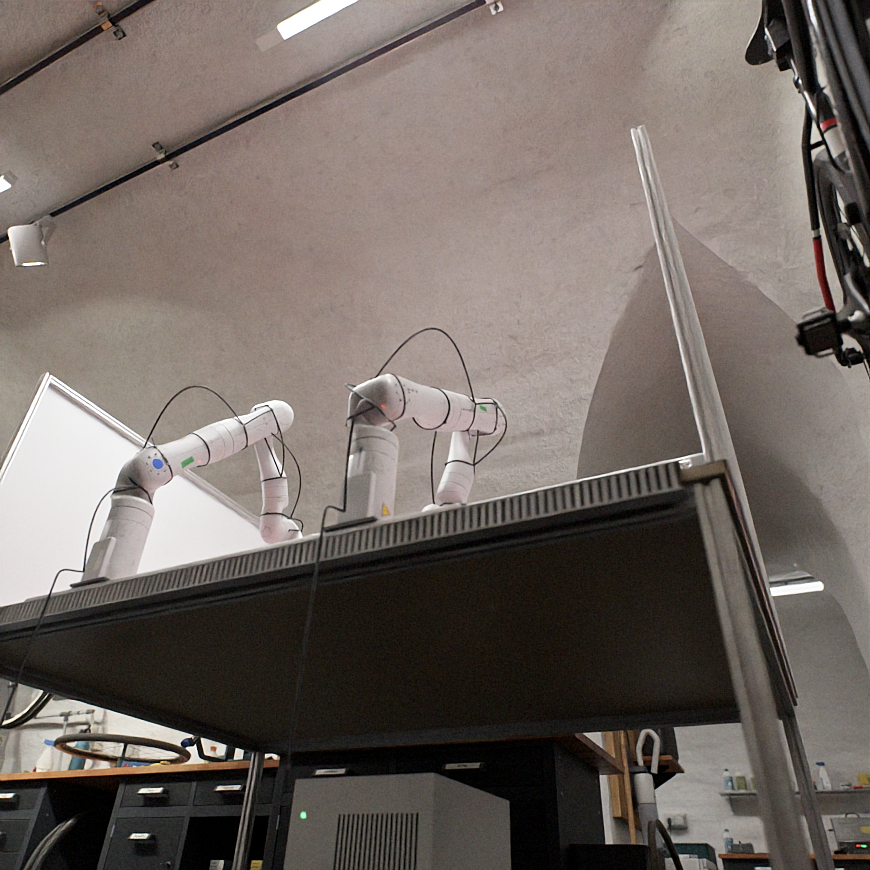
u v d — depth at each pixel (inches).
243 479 155.63
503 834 54.36
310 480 149.96
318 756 100.31
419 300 129.21
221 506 100.34
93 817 134.73
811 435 123.45
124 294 142.23
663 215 45.61
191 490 95.70
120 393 157.27
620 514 35.92
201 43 105.02
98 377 156.82
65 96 112.15
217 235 130.33
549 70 103.34
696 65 100.14
